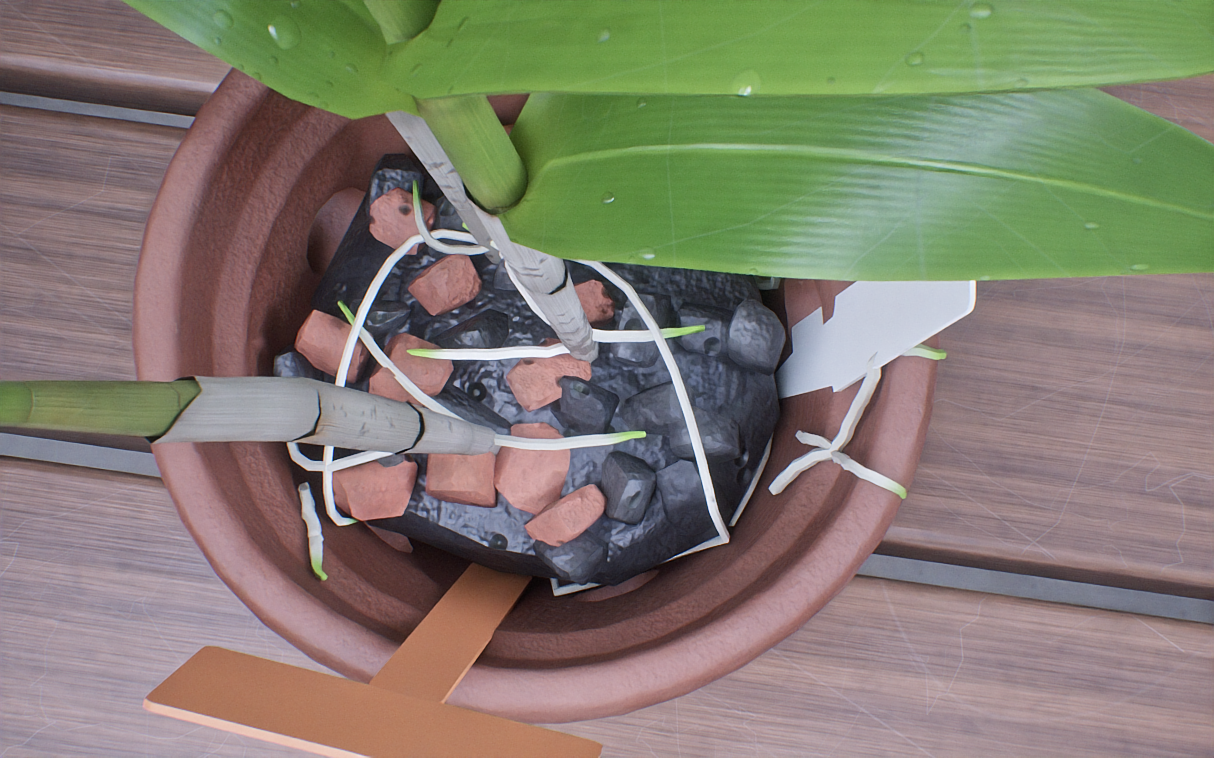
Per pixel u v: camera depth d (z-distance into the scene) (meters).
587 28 0.334
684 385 0.502
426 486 0.504
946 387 0.570
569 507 0.497
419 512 0.507
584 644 0.492
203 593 0.566
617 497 0.499
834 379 0.502
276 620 0.477
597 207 0.411
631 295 0.503
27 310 0.579
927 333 0.458
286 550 0.494
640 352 0.505
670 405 0.500
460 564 0.547
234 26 0.375
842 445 0.494
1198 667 0.558
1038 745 0.556
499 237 0.442
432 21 0.372
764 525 0.501
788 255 0.398
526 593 0.540
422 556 0.536
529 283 0.464
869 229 0.397
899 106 0.396
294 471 0.510
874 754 0.557
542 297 0.471
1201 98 0.580
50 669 0.564
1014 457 0.567
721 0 0.326
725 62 0.323
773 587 0.476
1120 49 0.312
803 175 0.399
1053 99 0.392
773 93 0.319
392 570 0.514
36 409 0.364
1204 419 0.567
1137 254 0.398
